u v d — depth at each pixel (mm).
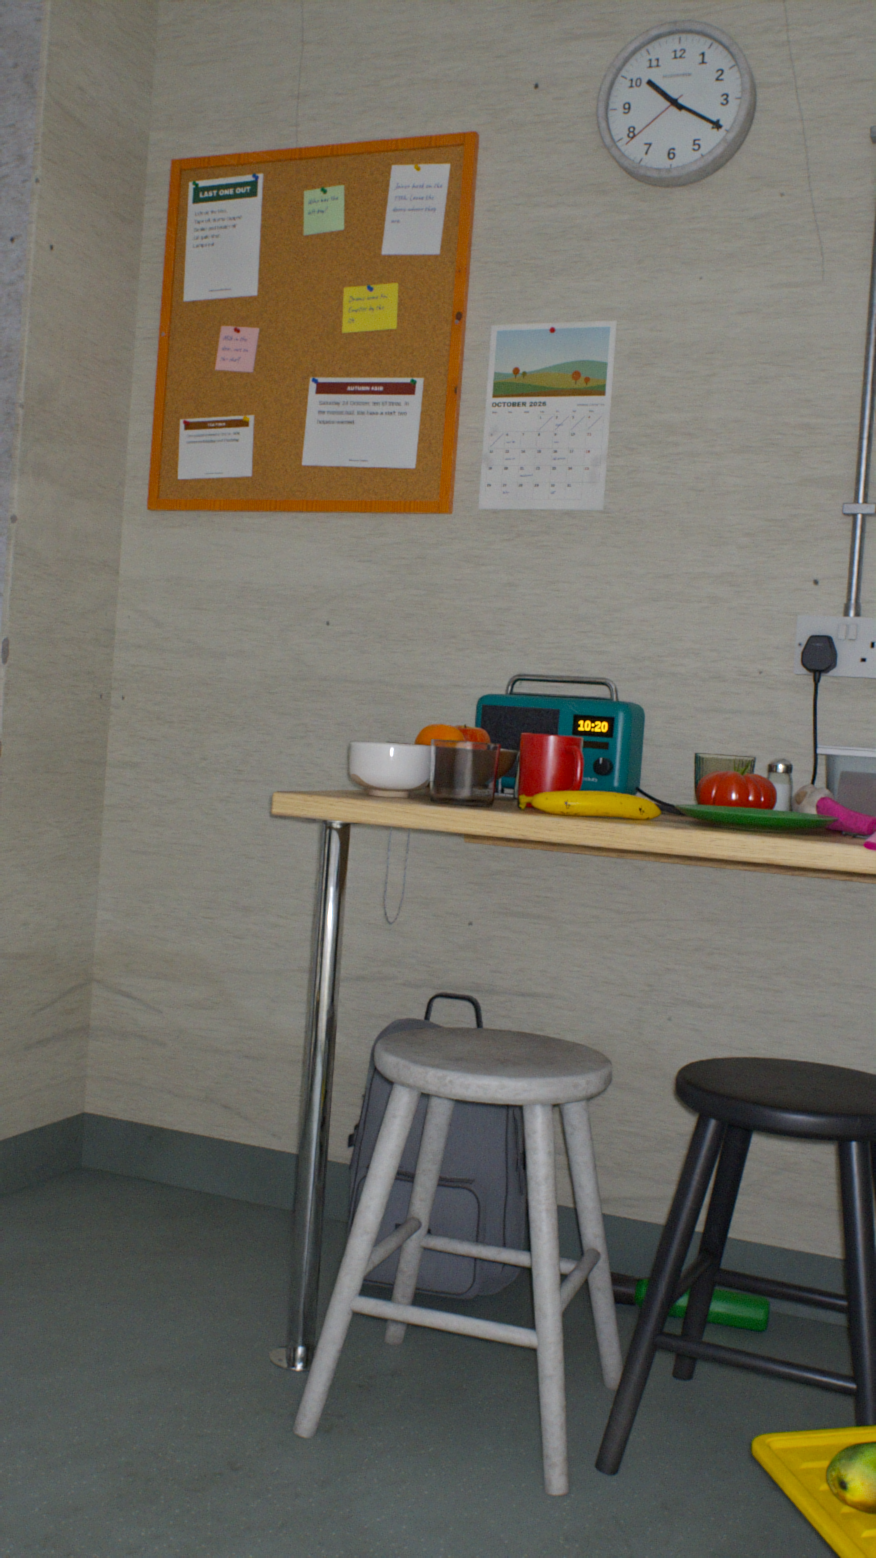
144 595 2706
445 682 2484
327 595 2566
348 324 2537
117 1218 2487
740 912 2298
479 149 2461
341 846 1952
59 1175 2691
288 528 2595
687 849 1720
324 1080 1960
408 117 2510
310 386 2564
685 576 2331
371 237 2523
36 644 2526
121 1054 2724
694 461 2326
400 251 2502
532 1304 2240
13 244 2450
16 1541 1500
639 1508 1657
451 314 2468
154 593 2698
